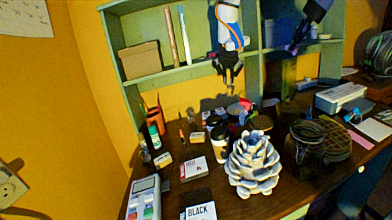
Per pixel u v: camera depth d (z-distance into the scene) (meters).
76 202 0.437
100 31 0.605
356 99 0.562
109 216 0.609
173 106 0.809
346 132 0.401
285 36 0.609
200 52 0.705
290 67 0.695
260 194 0.351
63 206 0.374
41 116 0.362
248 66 0.733
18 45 0.308
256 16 0.552
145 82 0.698
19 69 0.305
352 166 0.331
